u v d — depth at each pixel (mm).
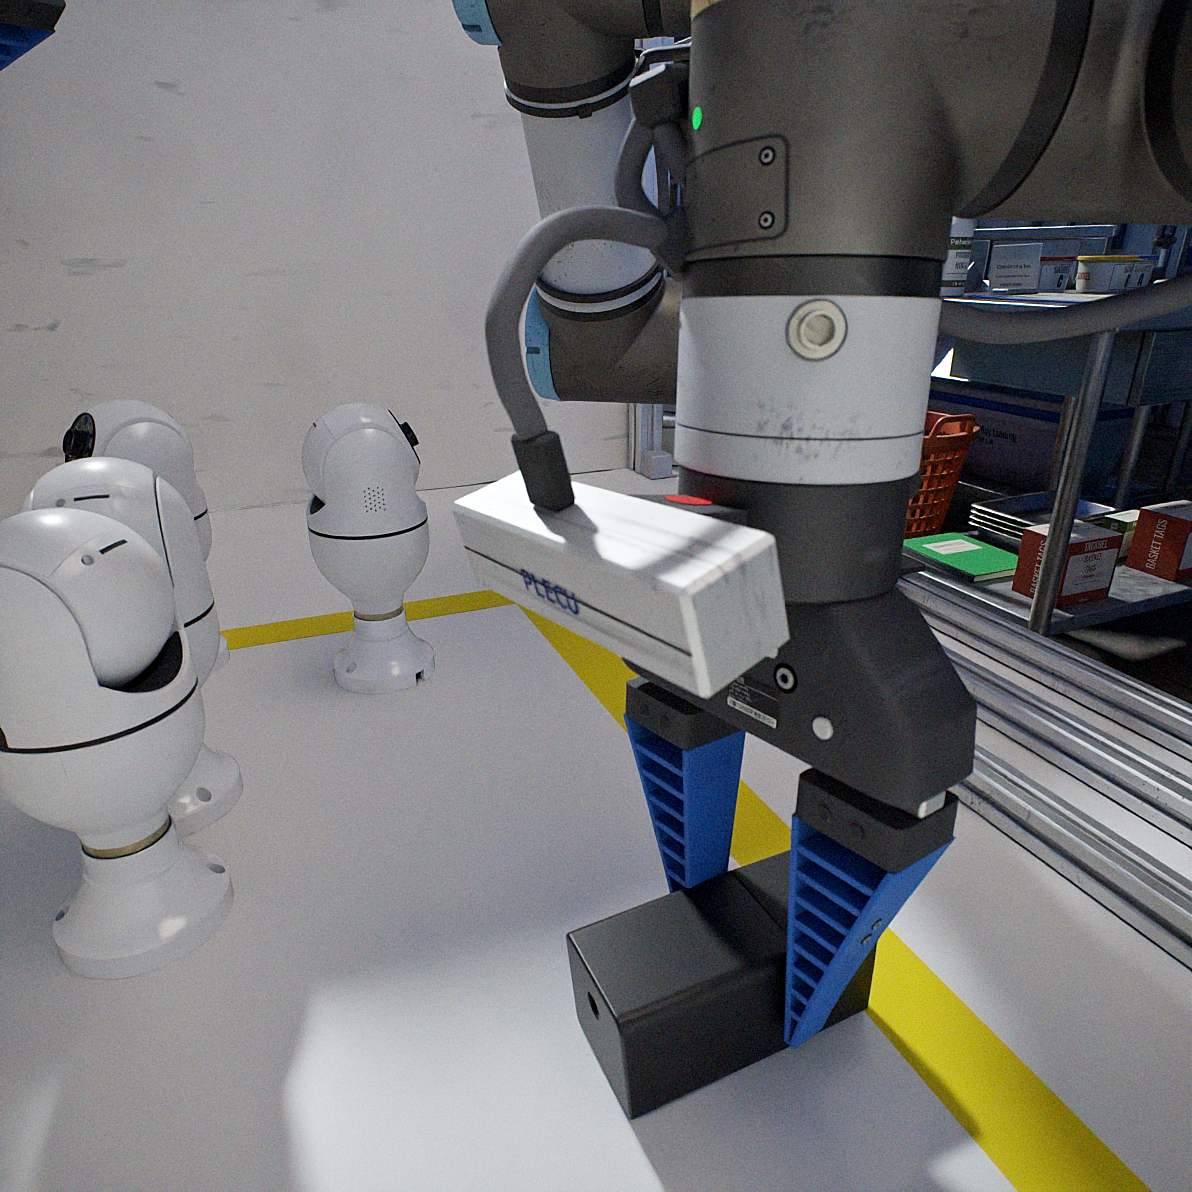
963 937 313
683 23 408
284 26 715
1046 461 2601
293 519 801
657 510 176
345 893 334
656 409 945
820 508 193
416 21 748
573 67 430
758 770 413
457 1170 234
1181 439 2629
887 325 181
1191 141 167
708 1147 240
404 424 461
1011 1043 271
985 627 527
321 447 432
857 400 185
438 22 756
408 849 358
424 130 781
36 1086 258
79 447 441
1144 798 379
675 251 201
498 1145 240
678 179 206
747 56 171
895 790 194
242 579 654
